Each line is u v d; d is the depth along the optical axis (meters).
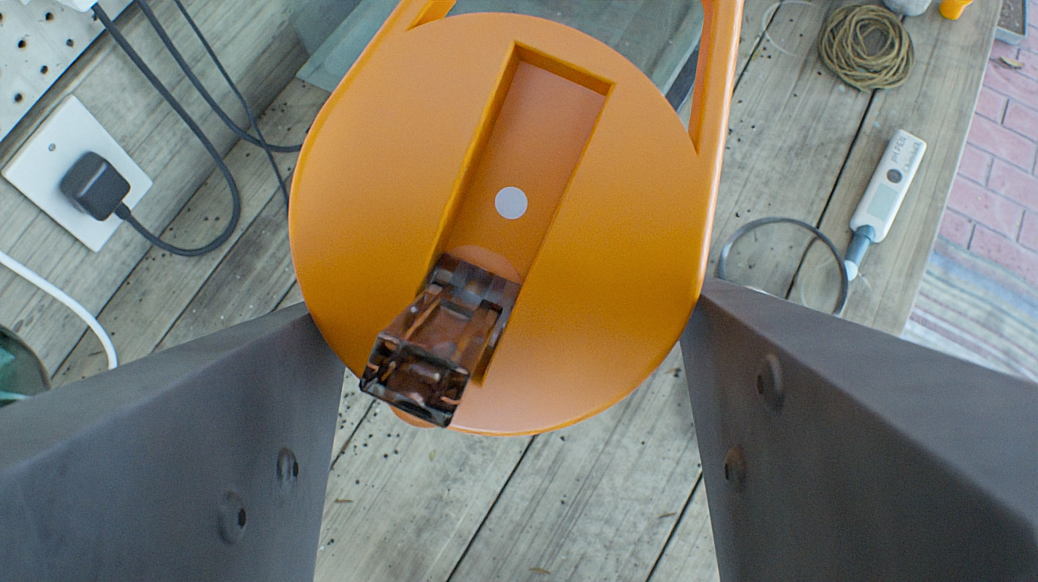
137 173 0.501
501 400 0.110
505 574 0.436
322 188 0.103
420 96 0.097
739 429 0.085
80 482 0.052
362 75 0.097
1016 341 1.349
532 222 0.113
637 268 0.100
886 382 0.053
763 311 0.087
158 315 0.530
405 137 0.099
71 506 0.050
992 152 1.550
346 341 0.111
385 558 0.445
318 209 0.104
